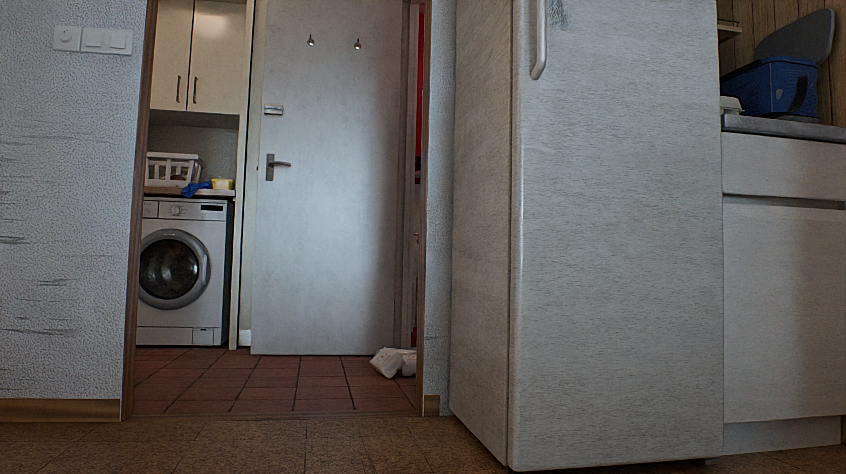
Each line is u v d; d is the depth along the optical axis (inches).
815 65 60.94
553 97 50.05
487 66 58.92
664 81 52.57
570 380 48.59
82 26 65.20
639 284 50.57
